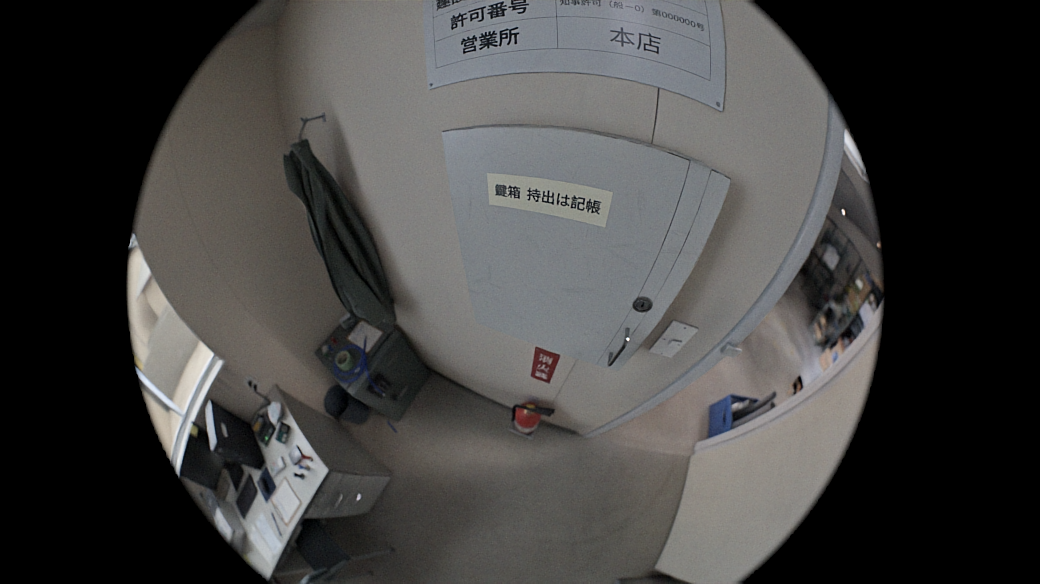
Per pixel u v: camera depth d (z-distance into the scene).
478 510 0.841
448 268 0.562
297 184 0.380
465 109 0.266
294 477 0.370
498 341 0.712
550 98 0.214
